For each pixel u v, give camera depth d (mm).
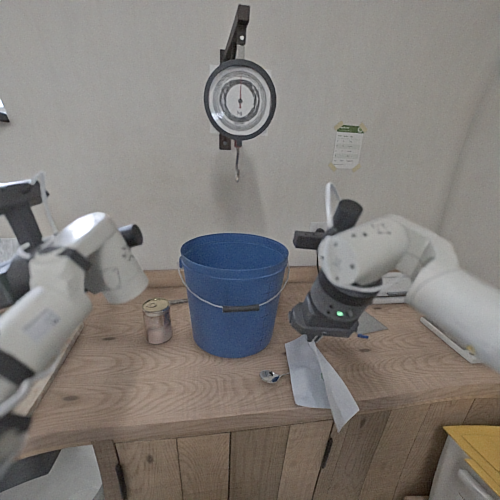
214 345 742
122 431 567
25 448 542
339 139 1008
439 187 1149
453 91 1004
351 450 764
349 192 1096
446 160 1106
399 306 1048
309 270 1185
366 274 340
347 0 849
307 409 628
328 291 409
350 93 953
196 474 694
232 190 1020
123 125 885
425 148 1073
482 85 1015
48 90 817
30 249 382
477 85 1012
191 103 892
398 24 896
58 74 807
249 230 1091
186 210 1022
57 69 803
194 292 701
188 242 798
